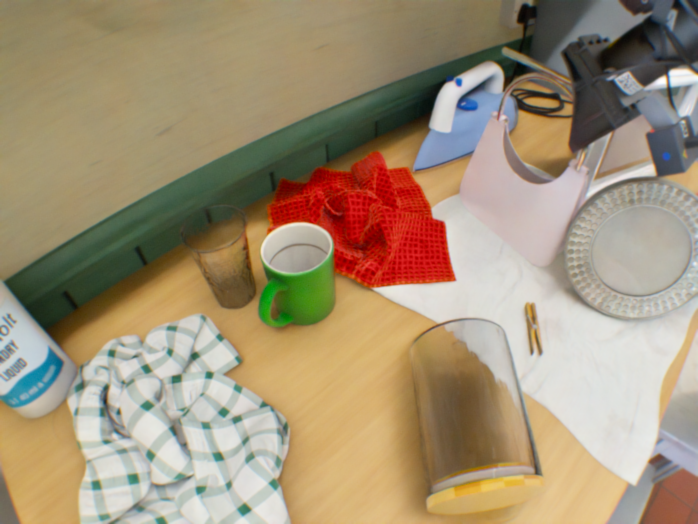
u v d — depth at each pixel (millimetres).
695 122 751
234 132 559
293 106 608
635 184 405
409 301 520
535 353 467
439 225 577
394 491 366
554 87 978
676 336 474
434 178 695
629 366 449
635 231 439
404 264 553
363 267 526
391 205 630
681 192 384
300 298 452
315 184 659
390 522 346
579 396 427
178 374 403
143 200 505
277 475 348
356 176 640
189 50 443
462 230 608
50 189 405
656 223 423
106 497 300
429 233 572
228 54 483
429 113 855
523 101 894
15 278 413
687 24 270
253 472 325
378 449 395
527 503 352
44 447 371
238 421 391
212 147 546
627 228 442
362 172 638
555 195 499
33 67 323
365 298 524
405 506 356
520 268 558
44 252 435
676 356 455
